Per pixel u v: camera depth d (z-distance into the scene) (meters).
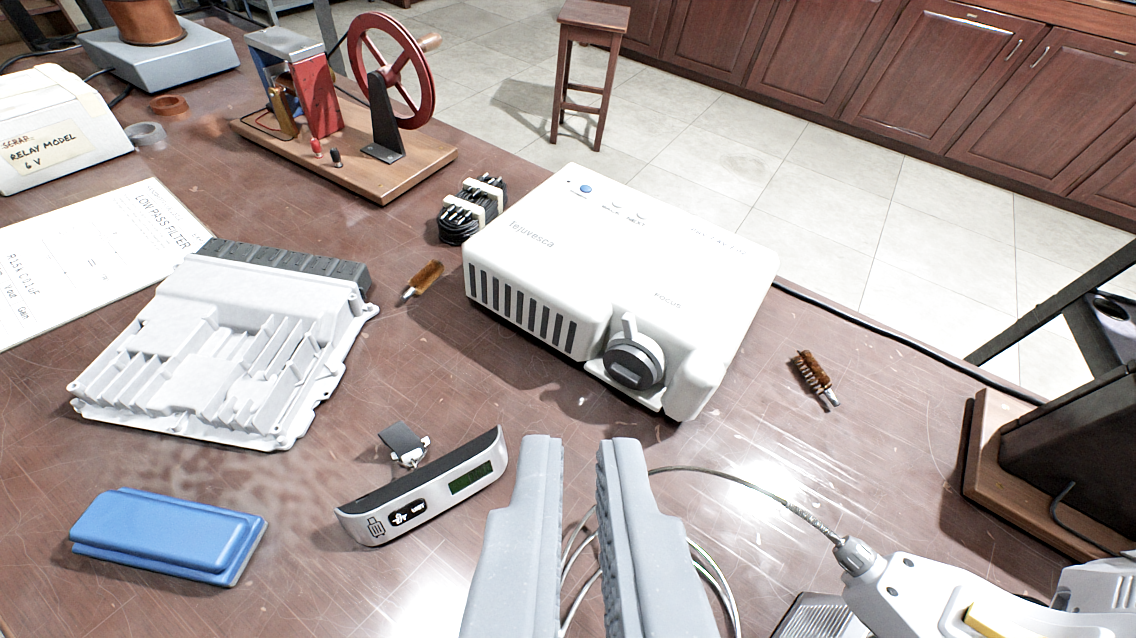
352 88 0.853
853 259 2.096
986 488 0.423
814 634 0.312
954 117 2.517
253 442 0.404
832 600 0.331
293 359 0.430
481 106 2.709
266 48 0.610
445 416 0.446
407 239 0.602
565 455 0.431
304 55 0.612
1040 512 0.413
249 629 0.326
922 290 2.000
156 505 0.341
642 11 3.068
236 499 0.381
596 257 0.468
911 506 0.430
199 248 0.503
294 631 0.328
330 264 0.504
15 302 0.482
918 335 1.822
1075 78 2.183
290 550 0.360
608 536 0.092
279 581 0.346
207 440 0.402
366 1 3.651
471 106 2.697
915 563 0.249
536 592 0.077
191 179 0.641
